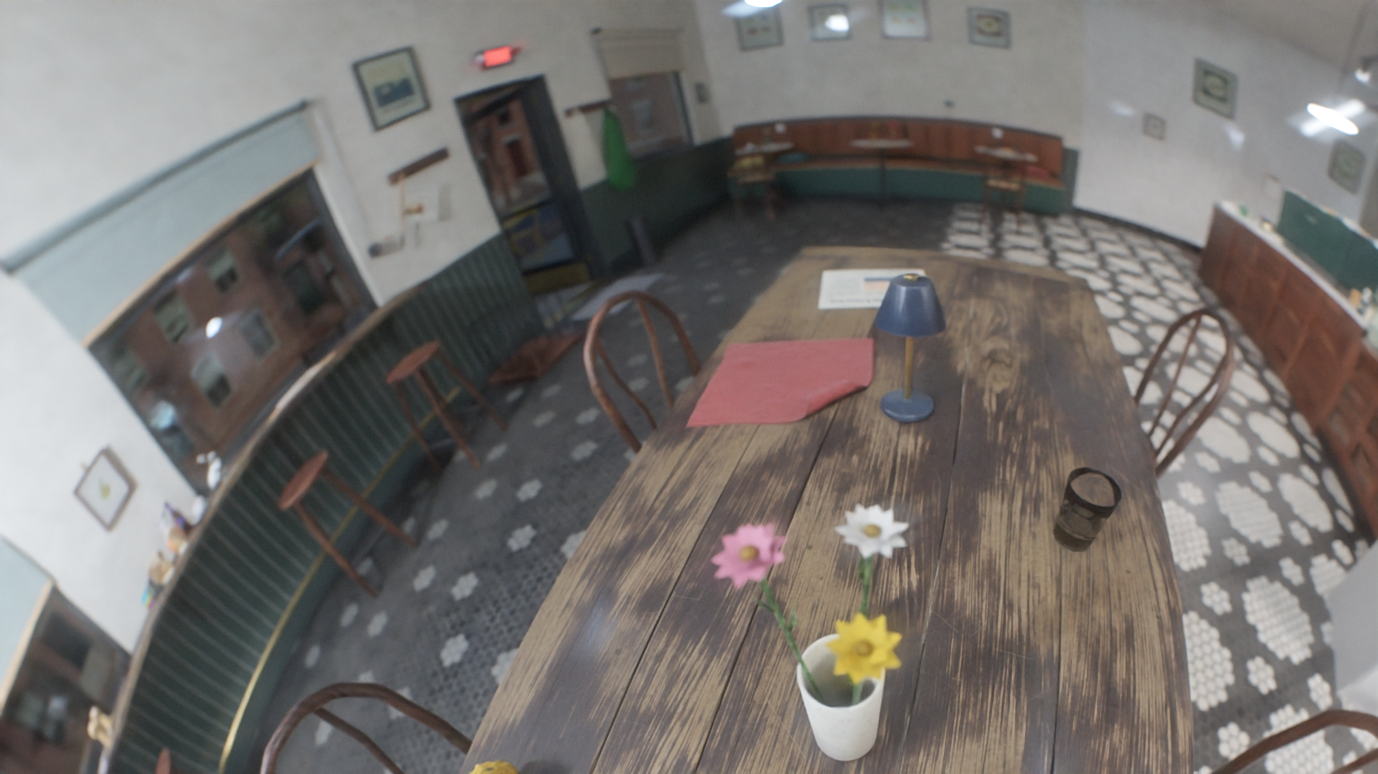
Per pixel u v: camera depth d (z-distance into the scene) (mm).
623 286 3199
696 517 714
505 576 1760
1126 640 551
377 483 2128
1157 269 2946
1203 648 1318
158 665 915
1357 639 1089
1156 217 3275
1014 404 782
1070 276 1095
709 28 2329
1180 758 475
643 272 3332
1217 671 1276
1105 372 828
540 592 1693
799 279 1135
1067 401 781
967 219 3483
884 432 766
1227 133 1717
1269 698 1206
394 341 1884
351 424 1832
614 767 545
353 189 1022
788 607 621
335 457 1803
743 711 562
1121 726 503
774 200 3950
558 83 1696
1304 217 1161
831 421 795
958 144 3340
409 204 1425
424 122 1085
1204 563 1464
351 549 2068
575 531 1821
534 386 2521
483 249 2151
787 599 627
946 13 1806
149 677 856
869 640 293
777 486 727
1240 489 1622
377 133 861
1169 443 1772
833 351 909
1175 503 1604
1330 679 1190
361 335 1452
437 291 2000
